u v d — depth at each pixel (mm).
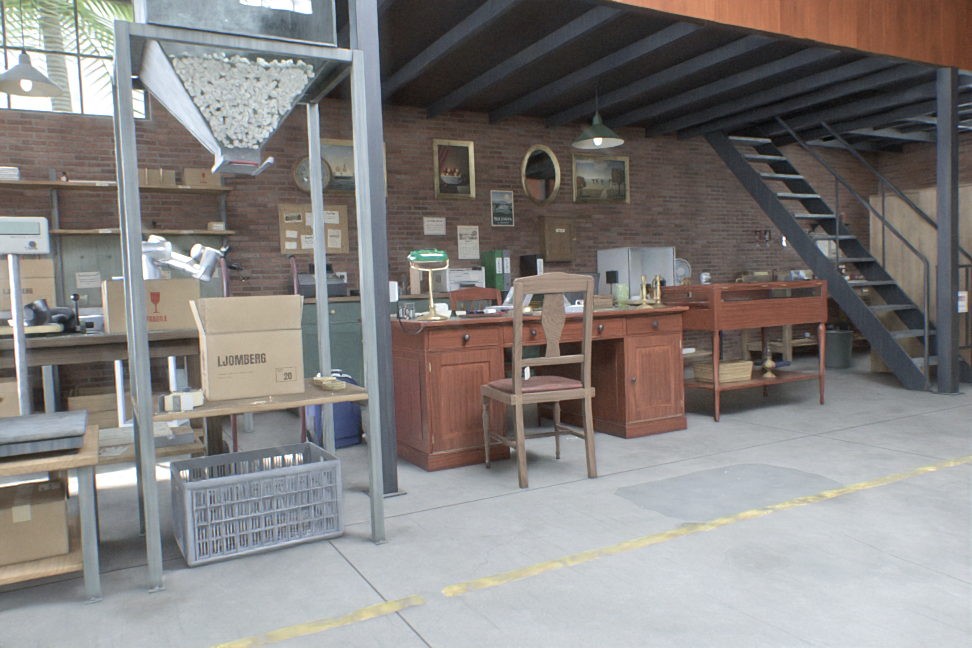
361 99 2591
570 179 7075
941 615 1948
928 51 5130
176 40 2305
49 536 2312
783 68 5240
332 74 2814
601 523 2796
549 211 6969
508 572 2348
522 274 6739
